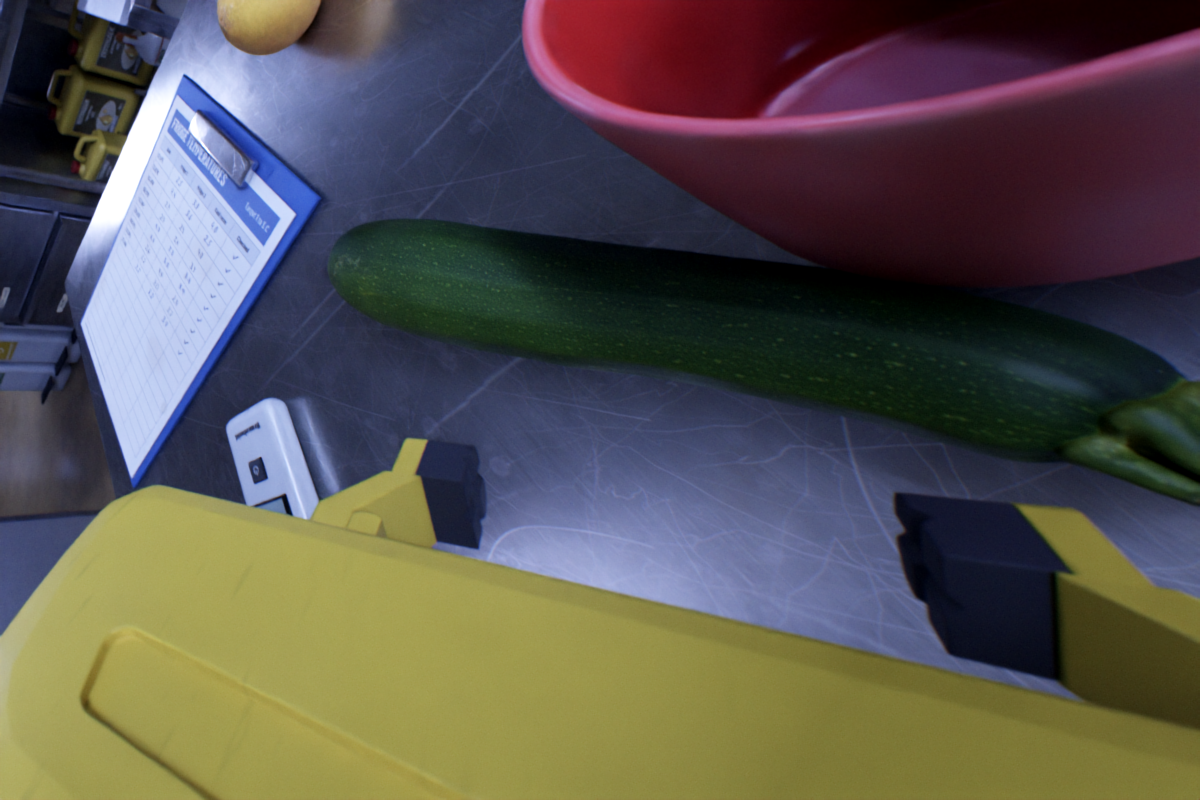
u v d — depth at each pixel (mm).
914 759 52
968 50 129
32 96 2321
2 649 101
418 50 277
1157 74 63
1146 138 71
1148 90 65
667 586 173
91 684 90
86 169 1877
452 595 82
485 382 230
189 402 428
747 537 159
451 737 65
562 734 62
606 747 60
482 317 193
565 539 199
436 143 262
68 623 102
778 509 154
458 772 62
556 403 206
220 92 441
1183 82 64
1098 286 117
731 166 100
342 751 70
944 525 78
